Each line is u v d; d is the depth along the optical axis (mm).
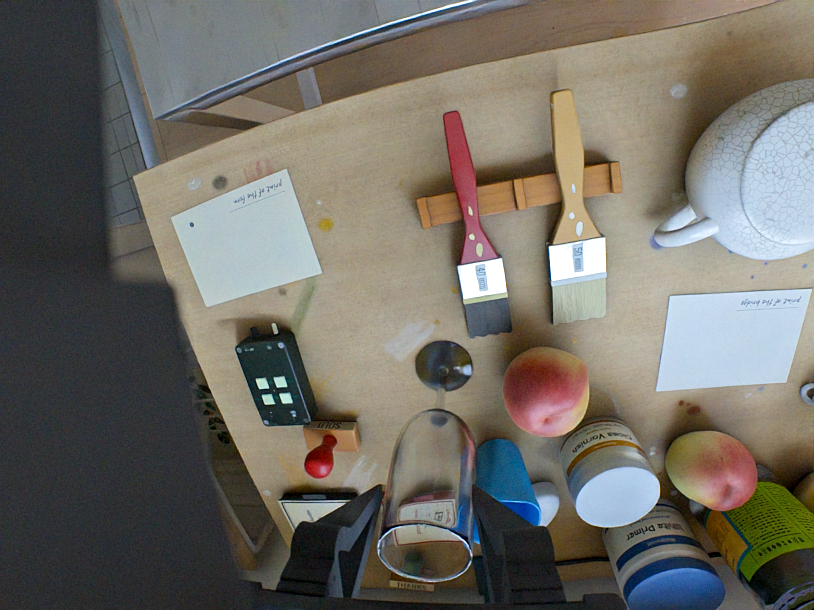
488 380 392
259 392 407
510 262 350
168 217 382
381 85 993
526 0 331
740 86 271
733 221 244
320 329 399
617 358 365
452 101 311
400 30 350
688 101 281
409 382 405
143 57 361
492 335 375
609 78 286
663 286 335
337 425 422
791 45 257
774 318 327
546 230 336
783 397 352
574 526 445
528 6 874
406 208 347
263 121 568
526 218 335
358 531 172
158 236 391
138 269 967
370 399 419
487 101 307
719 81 272
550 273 332
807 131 210
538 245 341
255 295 397
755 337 336
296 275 382
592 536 447
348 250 367
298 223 364
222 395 449
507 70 296
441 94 310
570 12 864
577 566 469
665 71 277
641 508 330
